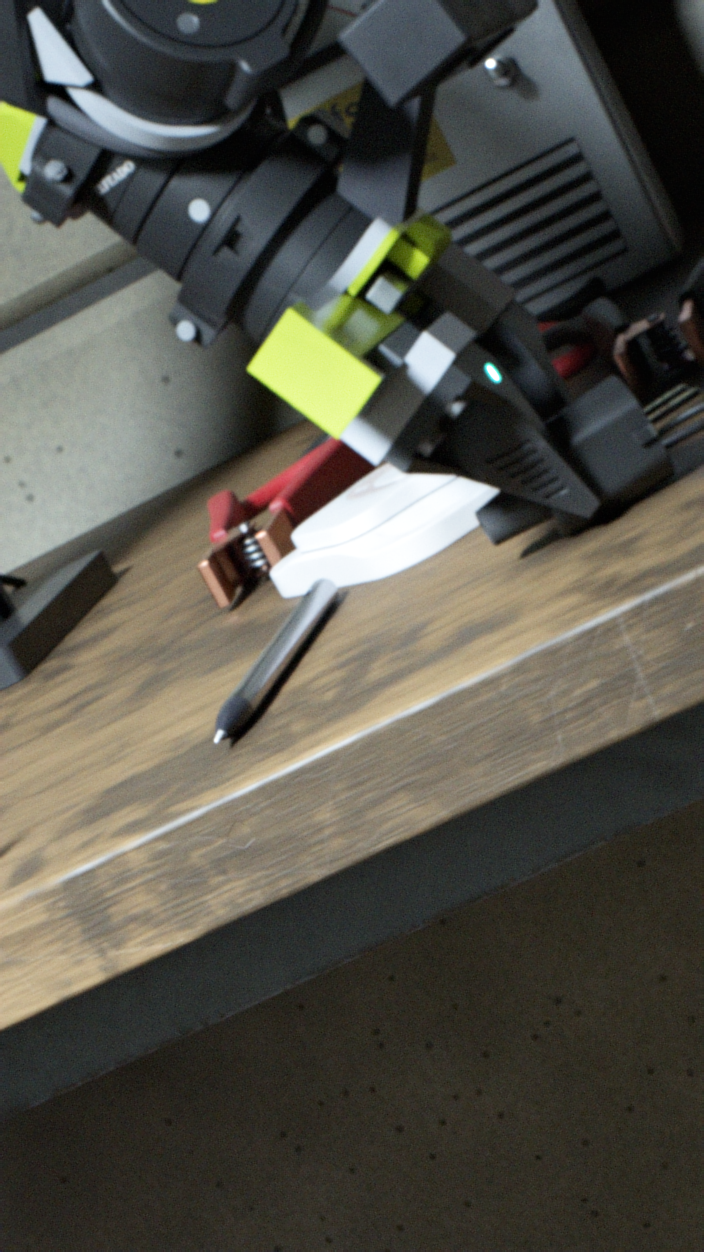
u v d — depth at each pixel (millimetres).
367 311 957
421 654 956
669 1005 1719
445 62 900
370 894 1001
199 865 929
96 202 977
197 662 1135
